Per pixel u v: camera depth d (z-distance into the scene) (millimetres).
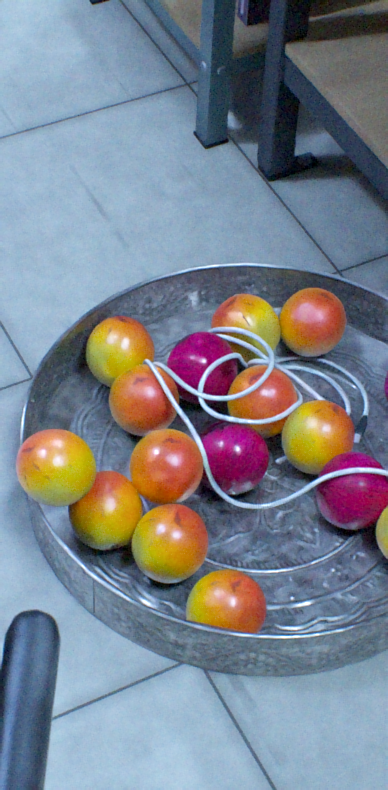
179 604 1524
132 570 1549
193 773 1411
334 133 1762
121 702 1456
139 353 1660
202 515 1597
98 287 1822
